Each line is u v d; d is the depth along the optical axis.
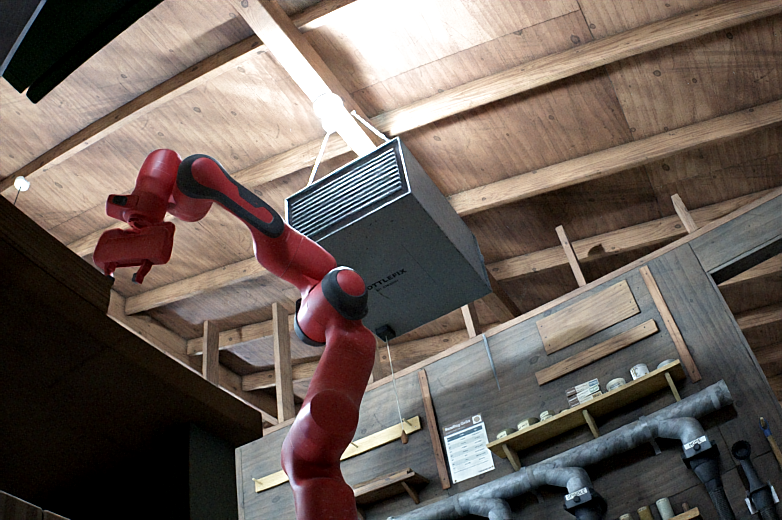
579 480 2.591
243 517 3.322
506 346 3.282
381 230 2.285
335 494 1.105
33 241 0.542
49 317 0.538
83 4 0.515
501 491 2.703
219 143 3.249
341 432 1.141
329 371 1.299
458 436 3.102
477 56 2.863
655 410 2.776
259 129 3.182
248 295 4.384
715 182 3.511
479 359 3.304
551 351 3.150
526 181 3.415
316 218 2.333
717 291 2.964
